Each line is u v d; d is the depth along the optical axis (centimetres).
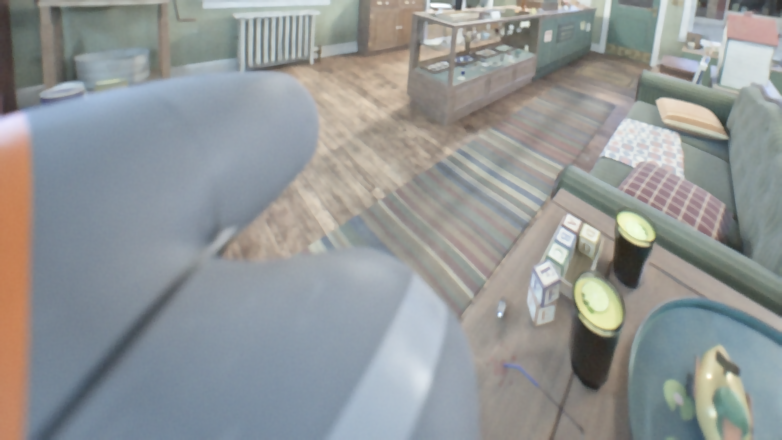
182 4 262.4
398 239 138.8
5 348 10.2
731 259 77.2
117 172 14.4
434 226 147.7
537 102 303.9
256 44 294.8
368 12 379.8
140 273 13.0
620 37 528.8
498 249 139.3
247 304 14.0
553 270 53.4
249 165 19.1
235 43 296.6
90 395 10.5
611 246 68.4
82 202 13.2
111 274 12.5
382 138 215.6
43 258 11.7
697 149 168.9
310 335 14.1
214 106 19.0
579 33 469.1
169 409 11.1
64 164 13.6
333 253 18.7
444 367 16.0
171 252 14.3
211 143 17.7
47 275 11.6
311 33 334.7
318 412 12.6
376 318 15.8
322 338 14.2
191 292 13.5
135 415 10.7
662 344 50.3
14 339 10.4
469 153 208.6
